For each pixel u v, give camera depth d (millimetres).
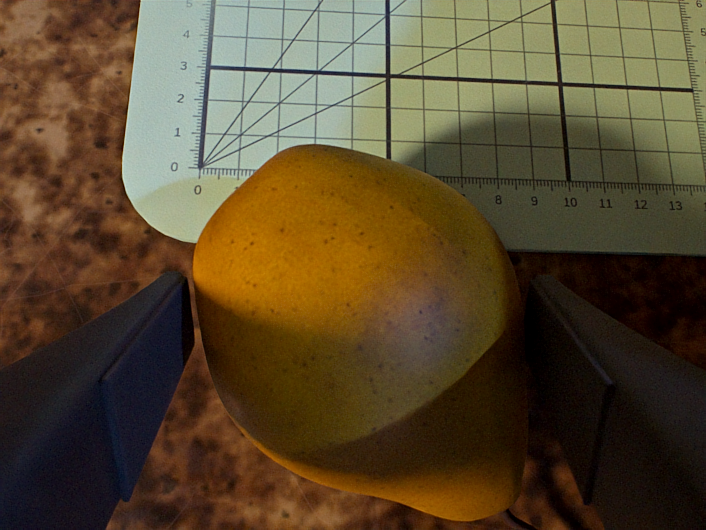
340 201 103
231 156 162
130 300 105
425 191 109
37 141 162
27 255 154
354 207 102
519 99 173
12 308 150
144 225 158
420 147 167
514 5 182
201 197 158
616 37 182
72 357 85
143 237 157
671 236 166
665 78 179
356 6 177
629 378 82
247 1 175
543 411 154
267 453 109
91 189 159
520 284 162
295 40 173
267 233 101
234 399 105
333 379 94
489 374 104
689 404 75
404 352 95
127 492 89
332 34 174
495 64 176
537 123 172
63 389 77
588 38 181
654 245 165
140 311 100
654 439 72
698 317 164
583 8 183
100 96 166
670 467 68
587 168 170
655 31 183
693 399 76
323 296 95
